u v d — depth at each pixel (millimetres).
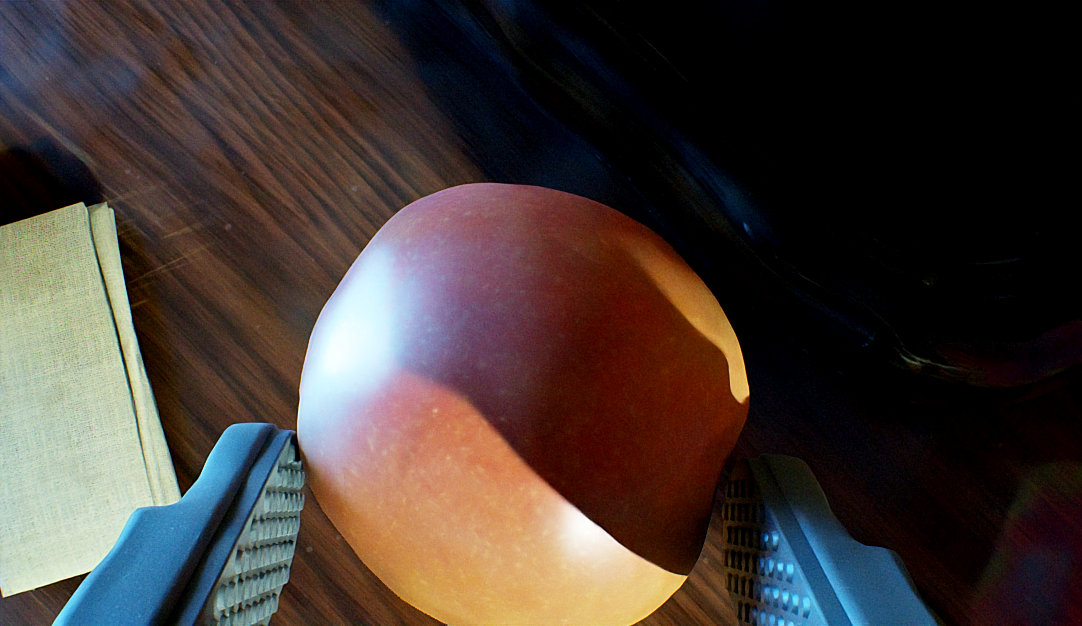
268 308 378
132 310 379
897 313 318
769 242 321
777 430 369
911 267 327
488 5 343
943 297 319
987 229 334
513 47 342
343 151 388
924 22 347
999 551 361
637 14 347
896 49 345
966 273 329
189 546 134
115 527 341
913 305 317
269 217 384
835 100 342
